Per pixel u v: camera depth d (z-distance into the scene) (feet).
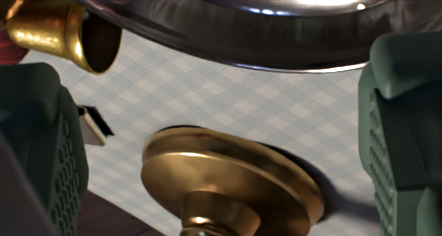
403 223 0.591
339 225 1.682
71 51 1.281
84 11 1.266
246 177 1.530
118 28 1.361
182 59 1.406
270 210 1.580
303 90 1.386
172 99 1.513
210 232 1.558
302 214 1.577
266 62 1.212
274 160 1.527
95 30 1.361
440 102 0.639
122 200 1.899
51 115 0.649
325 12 1.190
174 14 1.240
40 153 0.628
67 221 0.630
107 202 6.444
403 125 0.622
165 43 1.235
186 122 1.555
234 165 1.518
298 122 1.457
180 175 1.583
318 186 1.598
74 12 1.270
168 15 1.239
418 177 0.583
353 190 1.573
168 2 1.242
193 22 1.239
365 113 0.670
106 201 6.436
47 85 0.653
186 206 1.598
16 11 1.287
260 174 1.518
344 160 1.506
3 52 1.440
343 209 1.634
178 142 1.557
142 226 6.582
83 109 1.620
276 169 1.530
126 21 1.233
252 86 1.409
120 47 1.447
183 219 1.597
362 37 1.151
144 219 1.949
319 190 1.580
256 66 1.214
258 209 1.583
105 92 1.563
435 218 0.566
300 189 1.554
